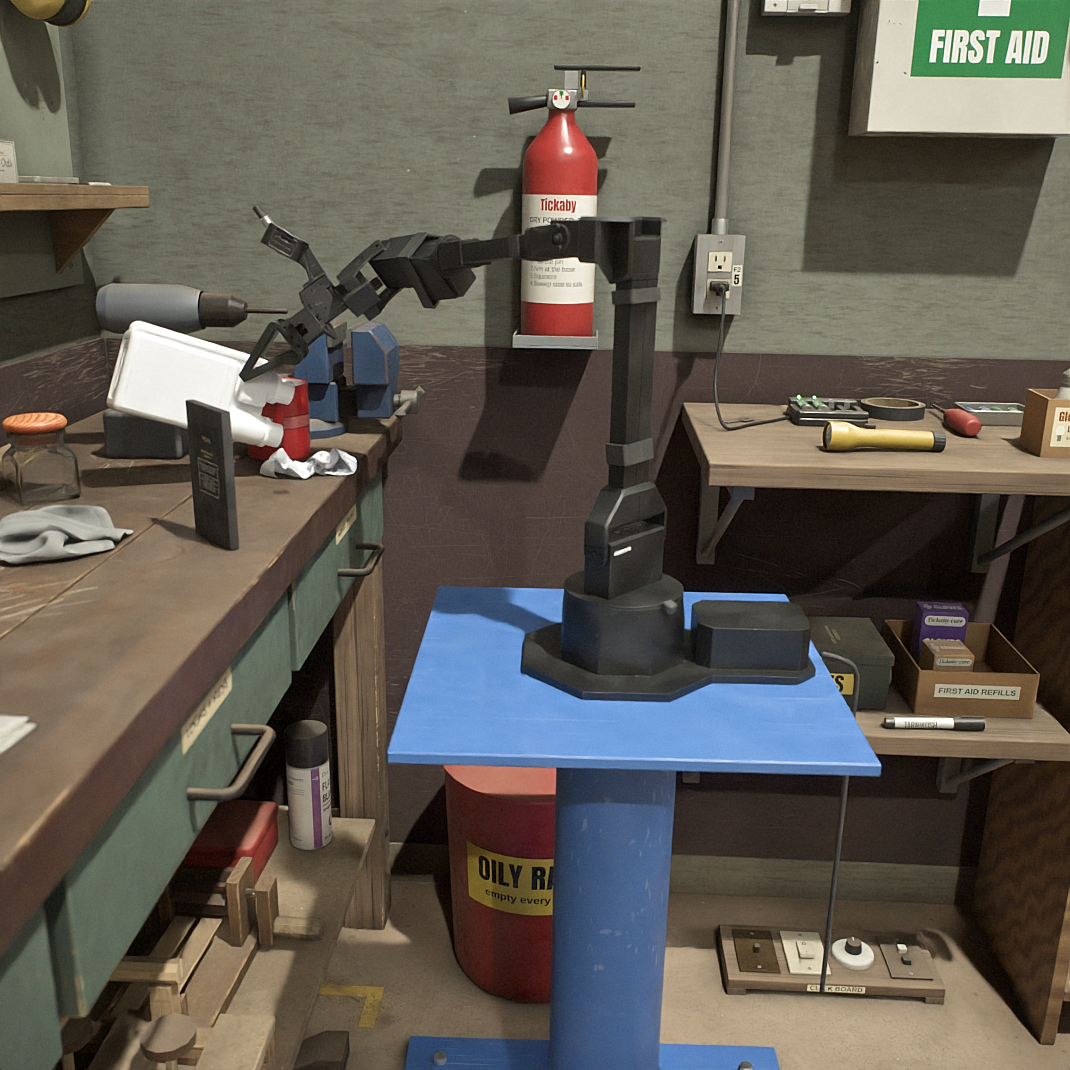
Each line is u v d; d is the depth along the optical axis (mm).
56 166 1565
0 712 722
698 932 1905
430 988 1760
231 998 1411
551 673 1106
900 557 1807
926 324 1699
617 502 1080
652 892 1191
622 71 1614
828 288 1691
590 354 1734
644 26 1595
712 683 1111
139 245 1721
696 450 1509
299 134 1662
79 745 682
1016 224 1650
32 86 1491
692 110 1625
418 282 1240
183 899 1473
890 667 1597
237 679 979
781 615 1146
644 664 1099
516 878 1652
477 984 1764
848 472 1347
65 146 1590
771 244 1676
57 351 1611
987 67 1481
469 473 1800
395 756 965
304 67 1633
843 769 959
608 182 1661
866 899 1996
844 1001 1747
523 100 1562
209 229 1709
